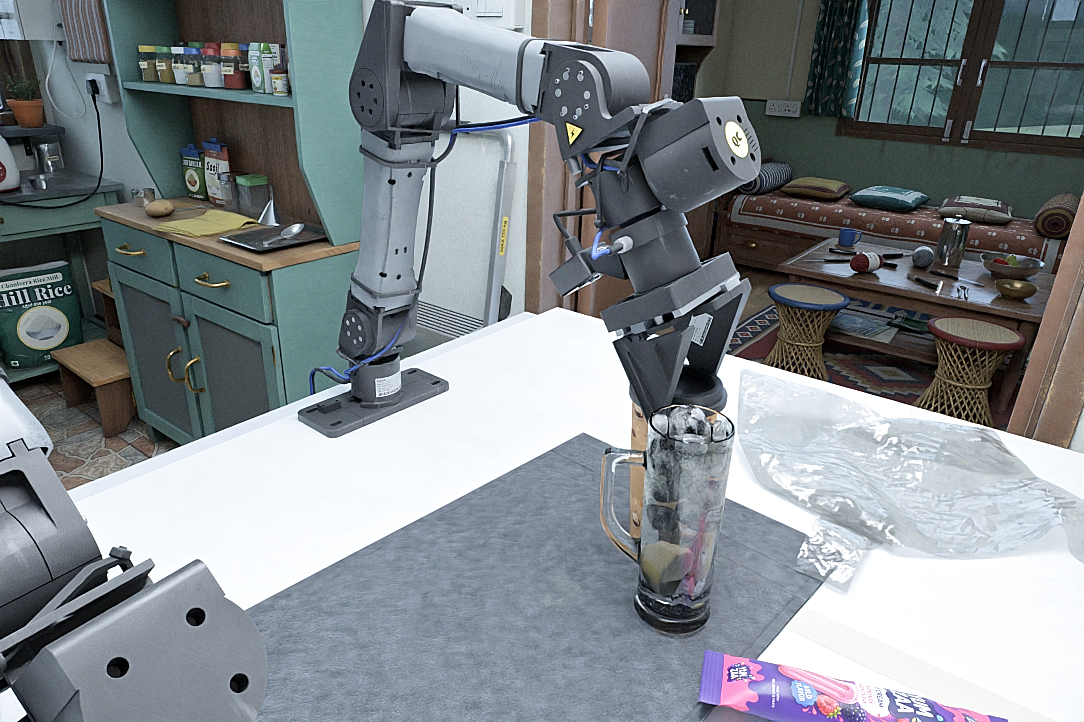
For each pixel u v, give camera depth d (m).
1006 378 2.777
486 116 1.590
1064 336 1.108
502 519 0.695
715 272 0.570
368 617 0.571
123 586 0.299
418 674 0.521
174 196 2.327
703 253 4.552
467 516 0.698
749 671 0.506
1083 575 0.649
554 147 1.533
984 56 4.107
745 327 3.650
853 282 2.982
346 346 0.860
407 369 0.994
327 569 0.622
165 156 2.273
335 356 1.923
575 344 1.123
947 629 0.583
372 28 0.666
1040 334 1.188
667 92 1.911
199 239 1.855
